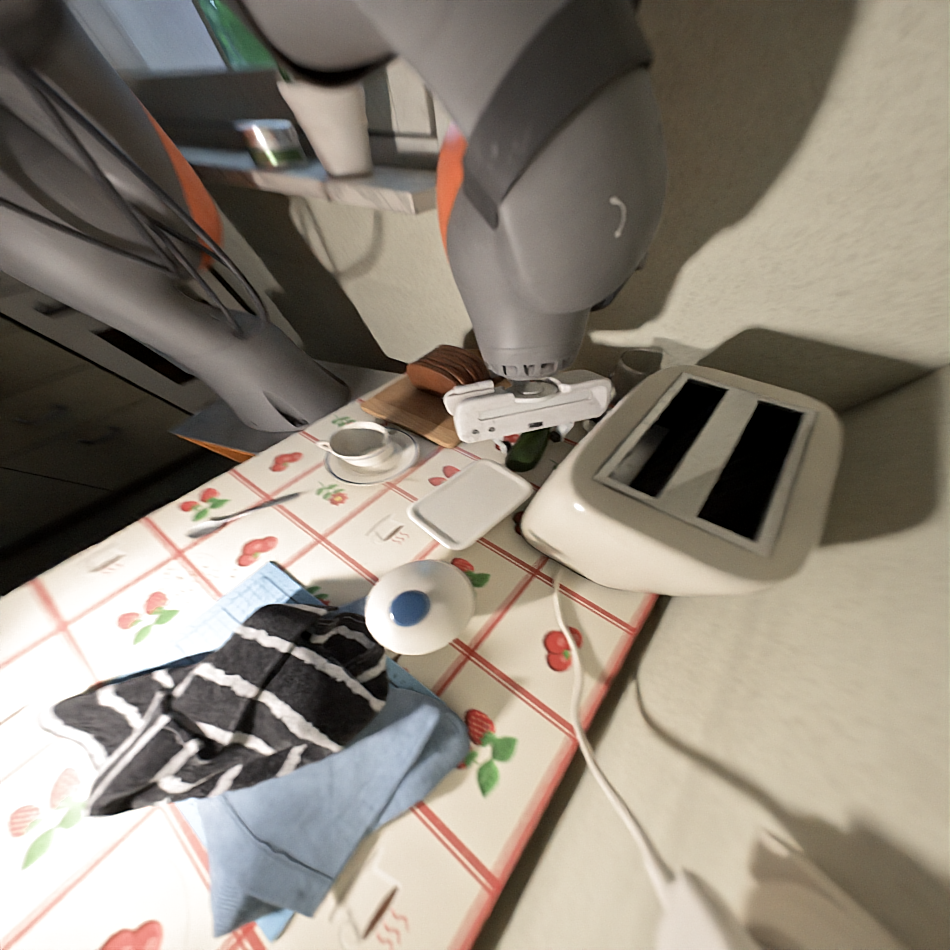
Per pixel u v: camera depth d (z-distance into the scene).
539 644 0.264
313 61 0.127
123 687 0.233
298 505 0.354
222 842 0.182
